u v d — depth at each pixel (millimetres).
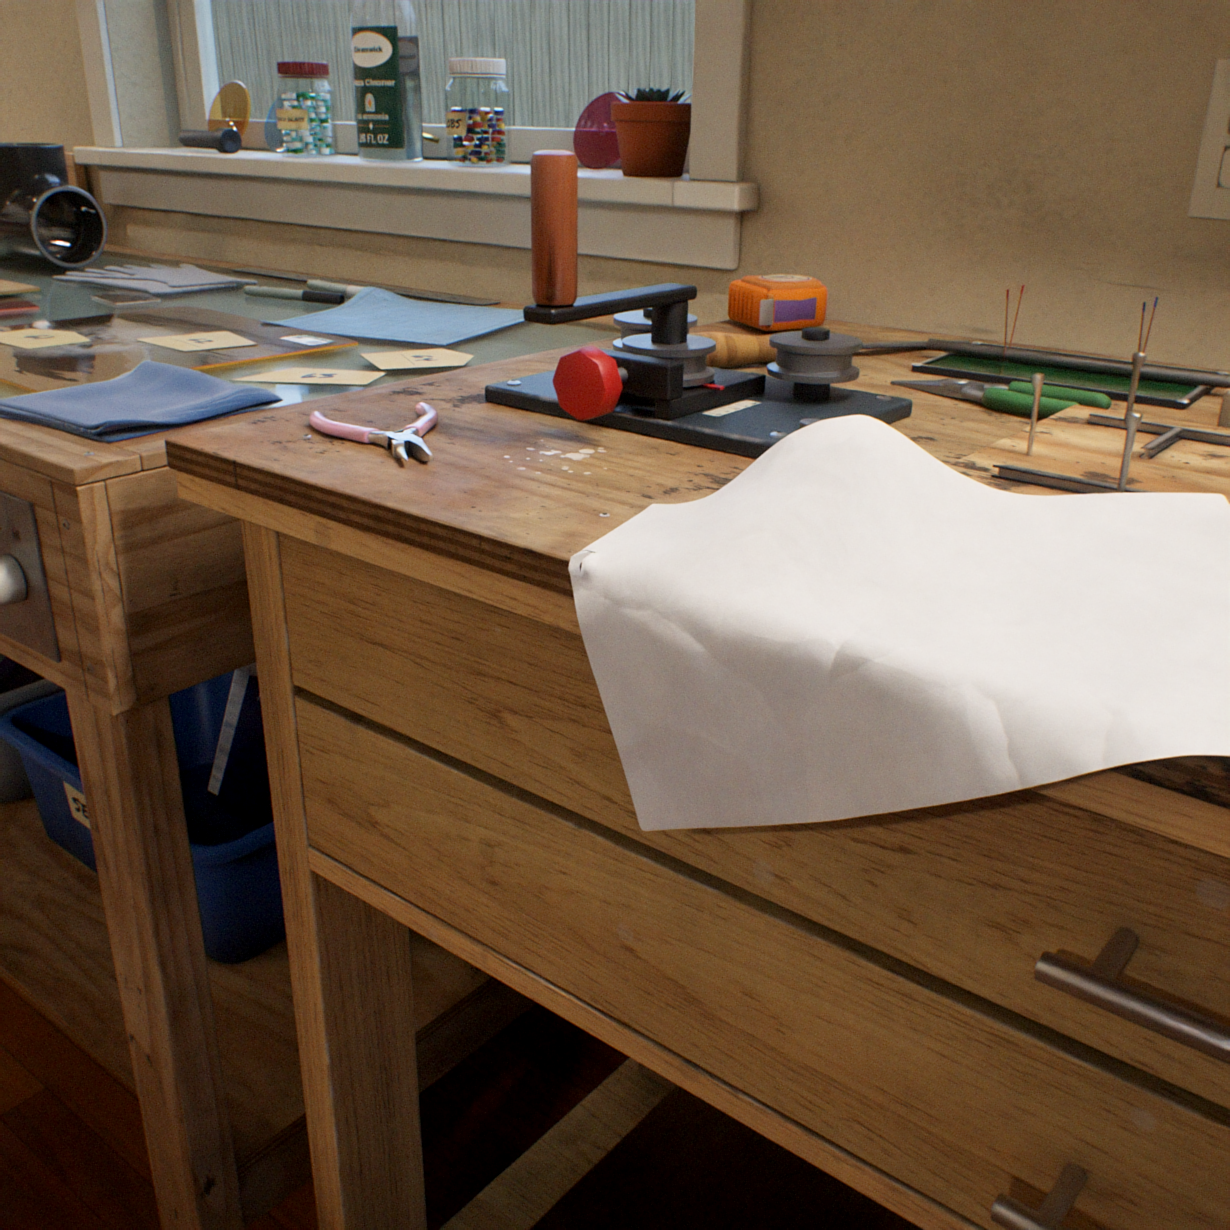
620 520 595
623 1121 1221
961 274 1084
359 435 719
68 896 1367
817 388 789
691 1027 651
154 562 797
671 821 535
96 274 1527
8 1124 1367
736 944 611
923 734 442
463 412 799
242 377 1022
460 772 716
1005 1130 539
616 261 1319
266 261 1701
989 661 444
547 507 613
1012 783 417
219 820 1510
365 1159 993
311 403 904
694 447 724
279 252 1677
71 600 792
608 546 552
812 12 1099
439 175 1392
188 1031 929
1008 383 899
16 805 1541
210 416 856
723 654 491
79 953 1276
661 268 1285
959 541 532
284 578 771
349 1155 976
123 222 1897
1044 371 928
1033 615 480
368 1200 1010
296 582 764
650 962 657
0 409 849
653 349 748
